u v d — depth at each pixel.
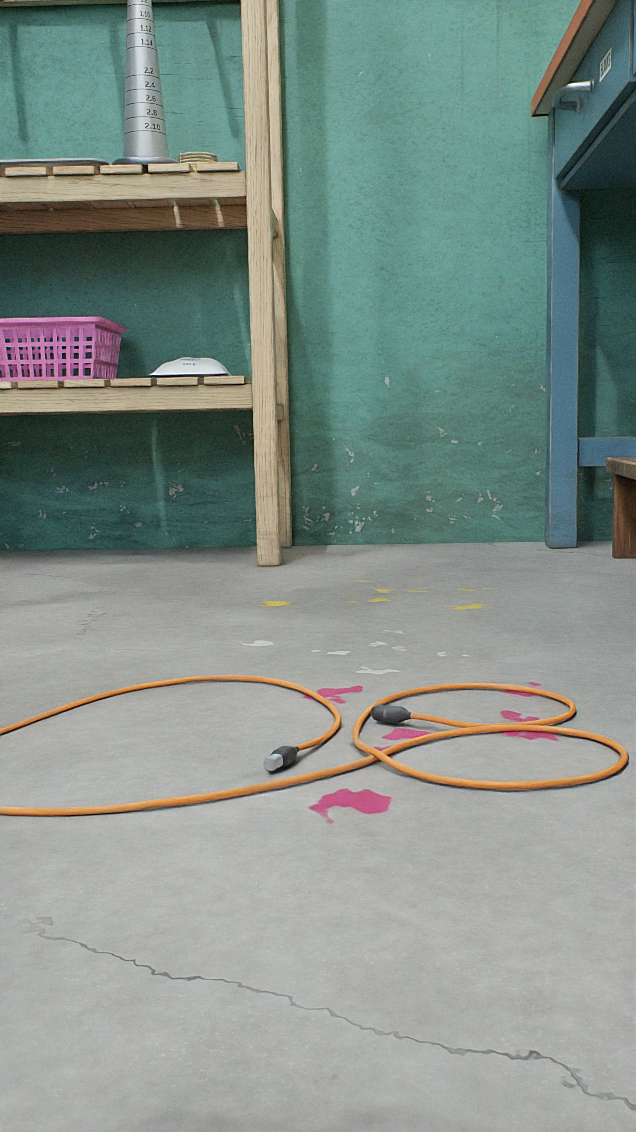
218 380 1.763
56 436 2.086
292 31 1.979
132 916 0.523
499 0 1.959
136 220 2.002
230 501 2.088
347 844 0.605
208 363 1.850
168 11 1.983
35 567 1.847
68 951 0.490
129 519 2.100
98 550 2.084
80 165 1.783
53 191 1.743
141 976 0.466
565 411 1.926
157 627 1.271
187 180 1.733
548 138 1.910
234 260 2.032
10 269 2.050
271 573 1.712
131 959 0.481
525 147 1.988
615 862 0.574
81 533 2.107
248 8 1.690
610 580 1.564
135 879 0.565
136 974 0.468
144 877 0.567
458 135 1.990
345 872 0.568
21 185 1.744
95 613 1.376
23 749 0.799
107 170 1.729
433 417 2.054
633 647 1.107
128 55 1.748
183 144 2.010
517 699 0.911
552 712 0.868
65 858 0.595
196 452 2.079
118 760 0.767
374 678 0.995
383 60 1.979
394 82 1.983
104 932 0.507
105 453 2.086
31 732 0.843
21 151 2.023
